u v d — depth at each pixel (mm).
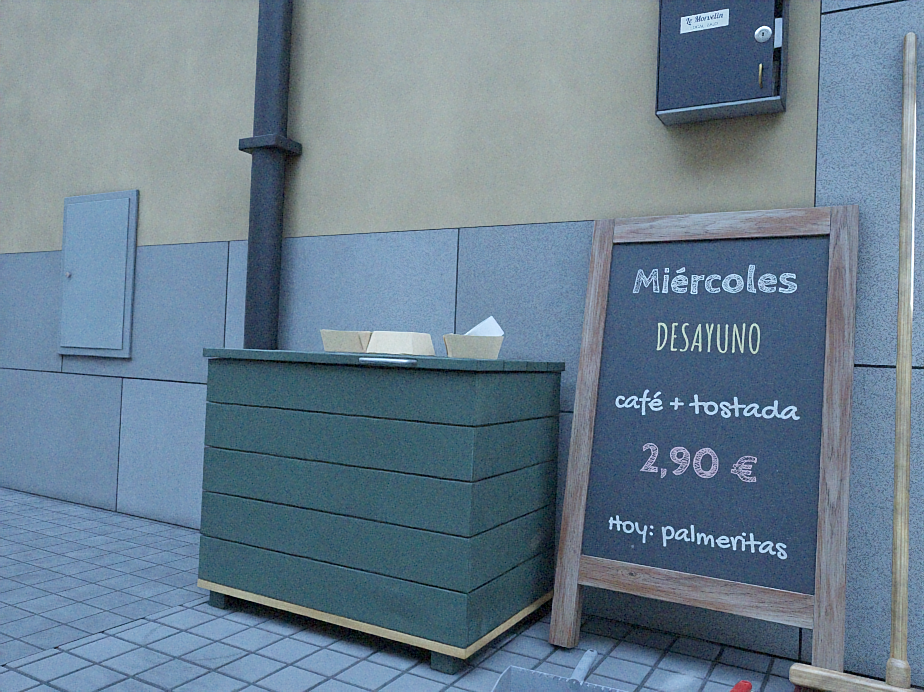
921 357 1440
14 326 2955
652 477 1530
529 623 1684
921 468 1433
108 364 2658
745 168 1615
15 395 2934
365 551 1490
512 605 1551
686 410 1530
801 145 1561
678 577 1454
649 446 1548
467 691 1332
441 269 1985
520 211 1878
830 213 1481
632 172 1739
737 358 1506
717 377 1516
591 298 1683
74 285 2744
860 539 1479
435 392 1423
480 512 1412
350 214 2146
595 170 1784
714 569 1433
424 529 1433
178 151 2519
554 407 1727
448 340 1641
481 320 1919
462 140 1969
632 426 1575
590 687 1272
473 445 1380
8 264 2992
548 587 1724
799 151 1563
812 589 1347
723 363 1517
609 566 1522
